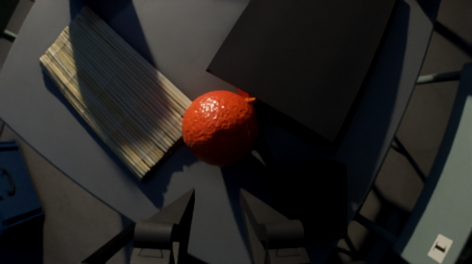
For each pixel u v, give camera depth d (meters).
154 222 0.147
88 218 1.131
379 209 1.095
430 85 1.091
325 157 0.370
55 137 0.381
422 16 0.366
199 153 0.296
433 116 1.090
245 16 0.354
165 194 0.375
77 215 1.132
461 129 0.390
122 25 0.379
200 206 0.374
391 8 0.357
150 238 0.139
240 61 0.350
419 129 1.092
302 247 0.144
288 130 0.371
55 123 0.381
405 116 1.094
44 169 1.139
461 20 1.086
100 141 0.379
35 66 0.383
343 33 0.353
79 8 0.382
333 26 0.354
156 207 0.376
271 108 0.372
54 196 1.137
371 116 0.368
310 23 0.353
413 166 1.092
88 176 0.379
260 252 0.178
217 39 0.375
